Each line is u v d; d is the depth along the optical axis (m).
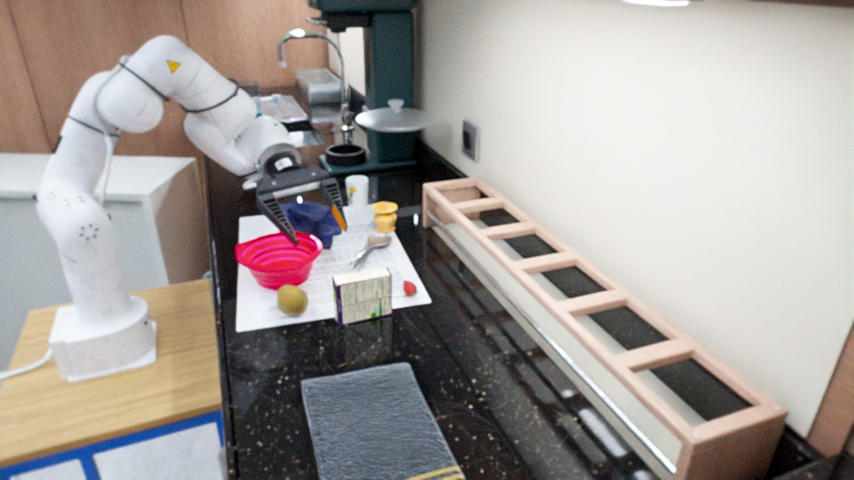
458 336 0.828
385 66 1.371
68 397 0.884
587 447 0.641
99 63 2.162
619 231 0.793
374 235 1.092
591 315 0.868
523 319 0.865
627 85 0.733
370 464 0.597
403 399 0.681
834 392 0.536
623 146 0.758
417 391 0.693
